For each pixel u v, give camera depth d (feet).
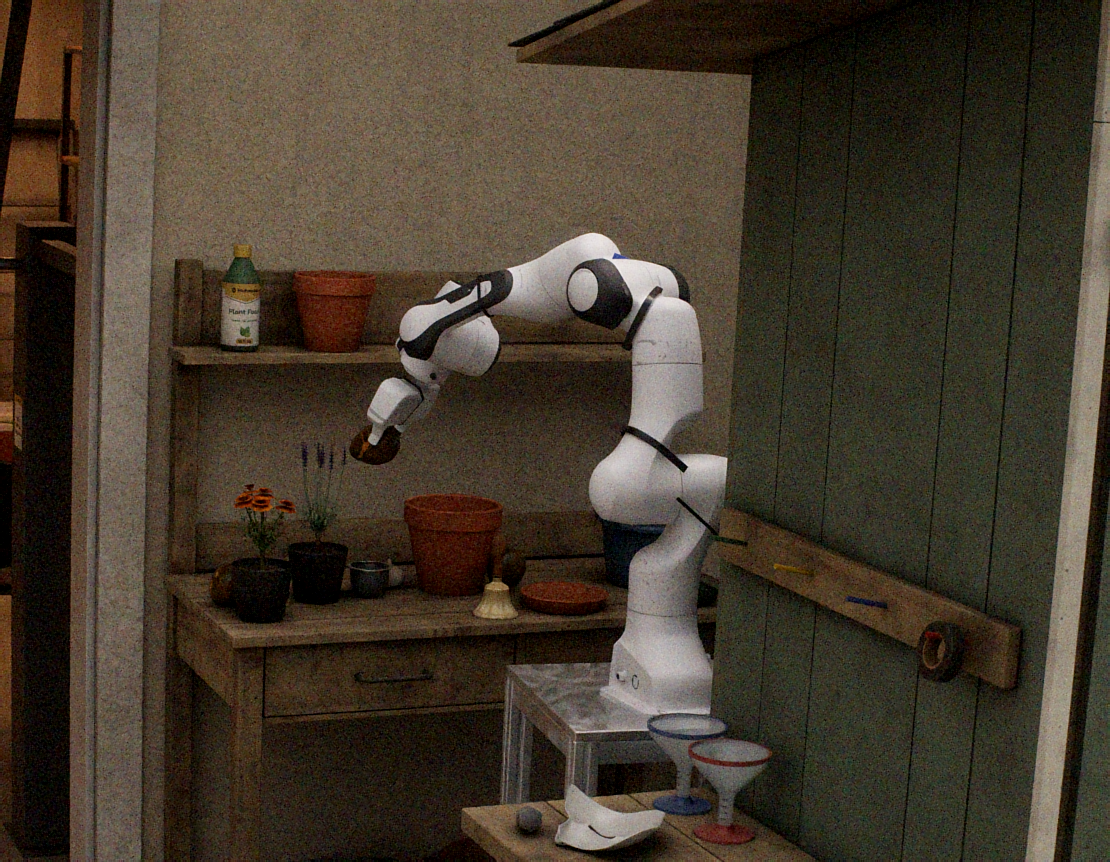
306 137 14.755
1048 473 8.443
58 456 17.159
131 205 14.314
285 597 13.617
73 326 17.016
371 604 14.171
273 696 13.516
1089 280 8.163
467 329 13.094
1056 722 8.478
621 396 16.003
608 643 14.333
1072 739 8.599
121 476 14.625
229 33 14.420
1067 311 8.305
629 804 10.637
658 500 11.946
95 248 14.354
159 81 14.303
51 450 17.129
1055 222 8.350
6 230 33.311
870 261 9.520
